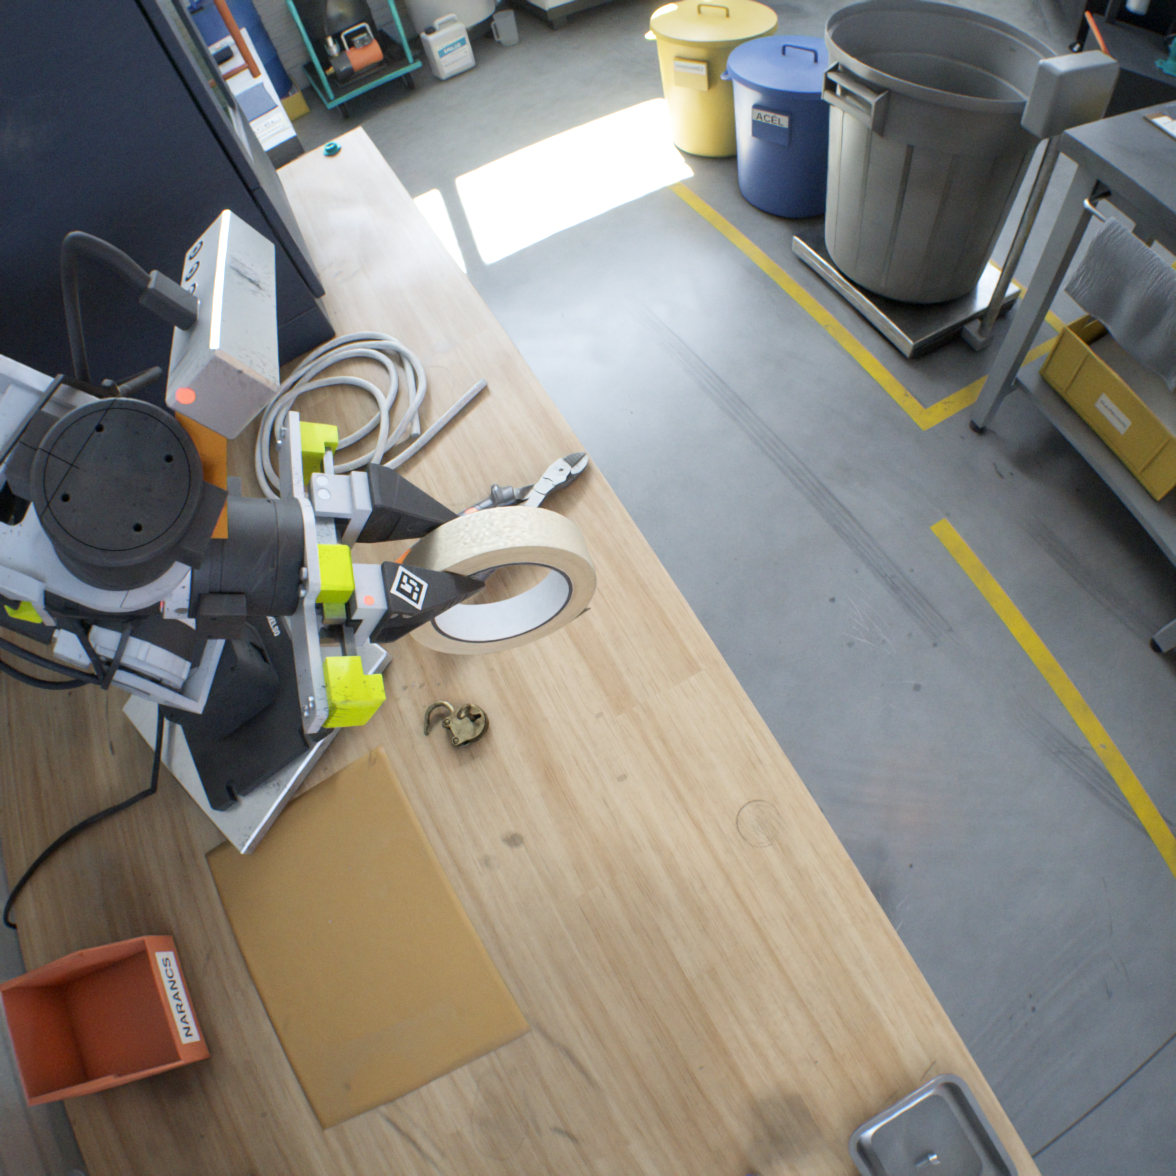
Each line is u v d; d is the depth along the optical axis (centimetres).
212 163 48.0
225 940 46.1
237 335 17.1
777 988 40.5
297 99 270.5
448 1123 39.1
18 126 35.3
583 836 46.4
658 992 41.5
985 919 113.9
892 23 130.1
